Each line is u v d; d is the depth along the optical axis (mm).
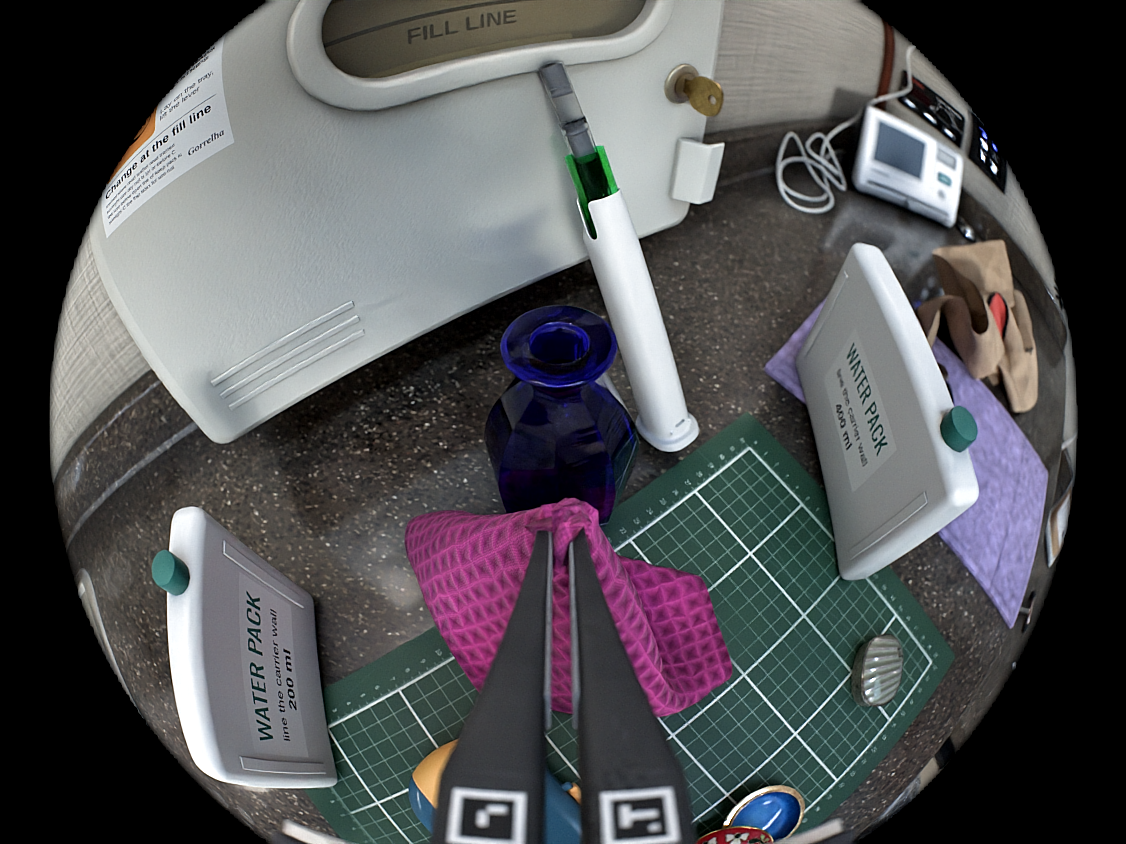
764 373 346
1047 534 423
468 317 367
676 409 281
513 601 192
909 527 194
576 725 104
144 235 123
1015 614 225
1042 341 410
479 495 291
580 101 209
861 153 480
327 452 303
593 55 183
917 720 204
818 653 236
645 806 69
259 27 92
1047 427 330
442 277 246
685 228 437
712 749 211
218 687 127
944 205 482
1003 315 335
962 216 535
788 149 510
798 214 469
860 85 508
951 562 263
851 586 257
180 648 121
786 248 431
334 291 211
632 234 220
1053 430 328
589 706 94
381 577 262
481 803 70
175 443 302
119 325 225
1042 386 362
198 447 301
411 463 301
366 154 170
